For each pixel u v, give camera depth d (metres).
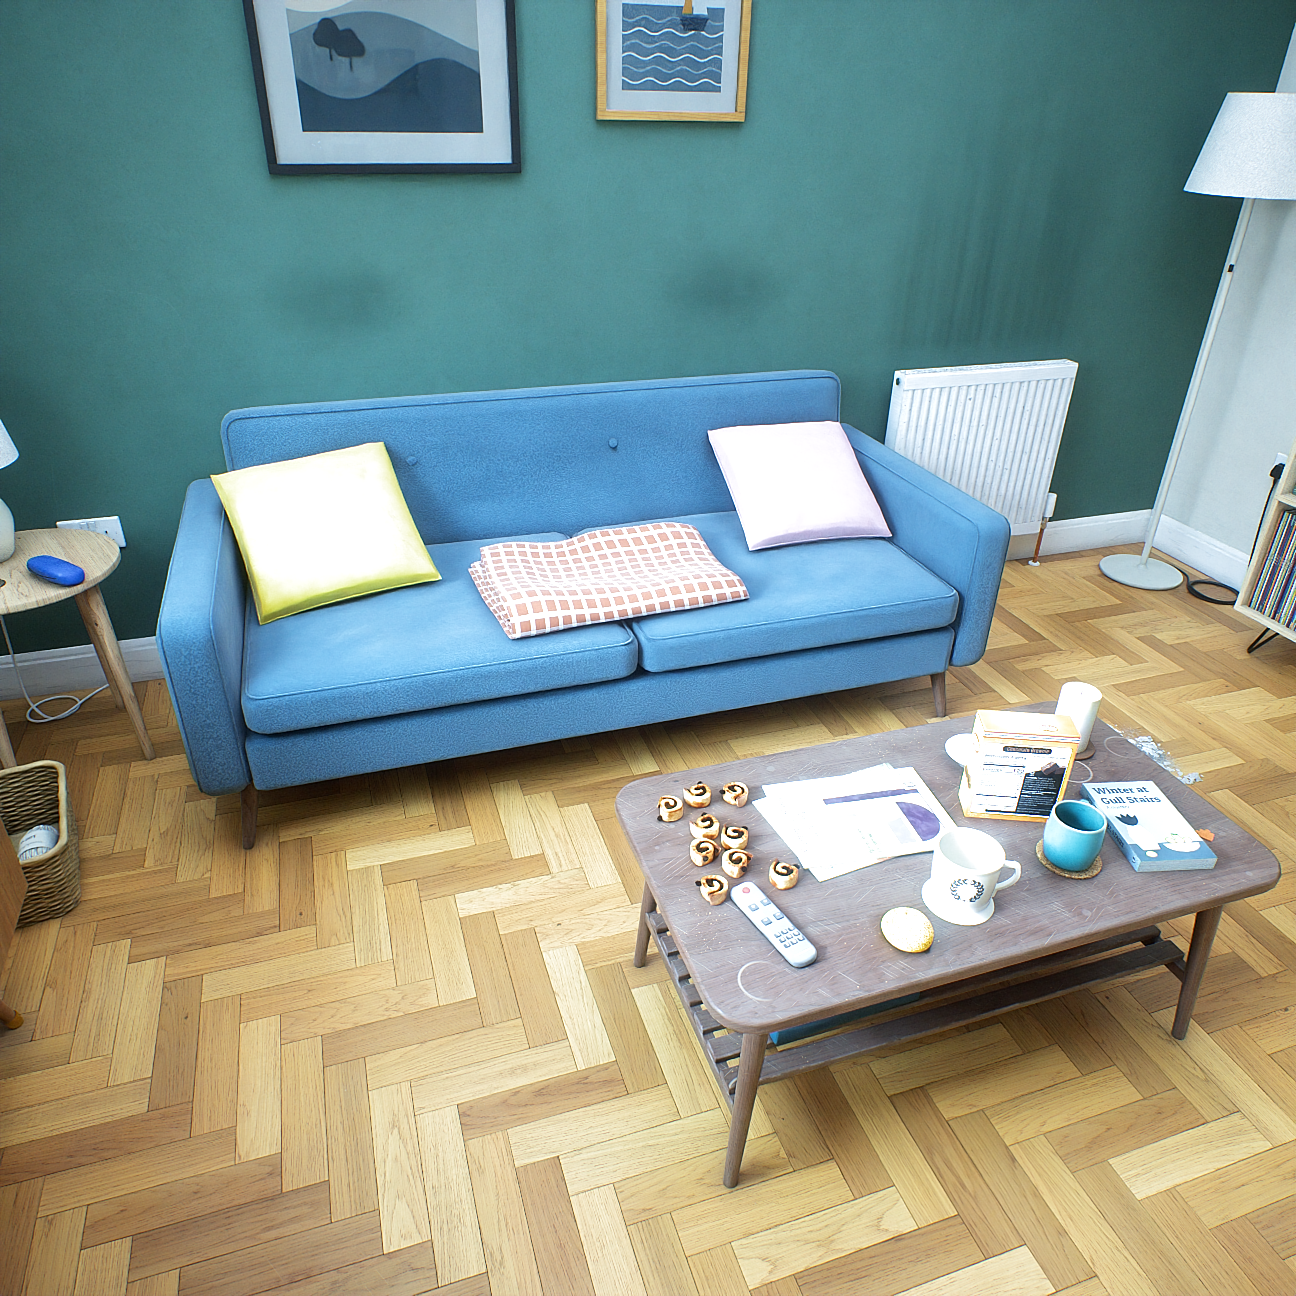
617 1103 1.621
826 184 2.696
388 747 2.080
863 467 2.773
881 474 2.692
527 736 2.183
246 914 1.975
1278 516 2.815
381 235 2.401
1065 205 2.964
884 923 1.394
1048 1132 1.588
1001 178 2.854
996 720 1.570
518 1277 1.378
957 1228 1.450
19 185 2.121
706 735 2.559
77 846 2.125
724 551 2.537
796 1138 1.572
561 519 2.649
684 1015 1.779
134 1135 1.553
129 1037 1.713
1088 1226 1.455
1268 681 2.854
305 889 2.040
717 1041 1.532
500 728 2.149
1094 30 2.728
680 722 2.610
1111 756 1.796
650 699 2.245
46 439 2.379
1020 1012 1.798
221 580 2.018
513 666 2.063
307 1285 1.363
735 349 2.846
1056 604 3.266
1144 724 2.643
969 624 2.452
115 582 2.597
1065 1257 1.416
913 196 2.794
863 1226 1.450
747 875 1.504
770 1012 1.280
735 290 2.759
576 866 2.117
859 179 2.719
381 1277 1.374
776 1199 1.484
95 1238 1.412
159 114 2.141
